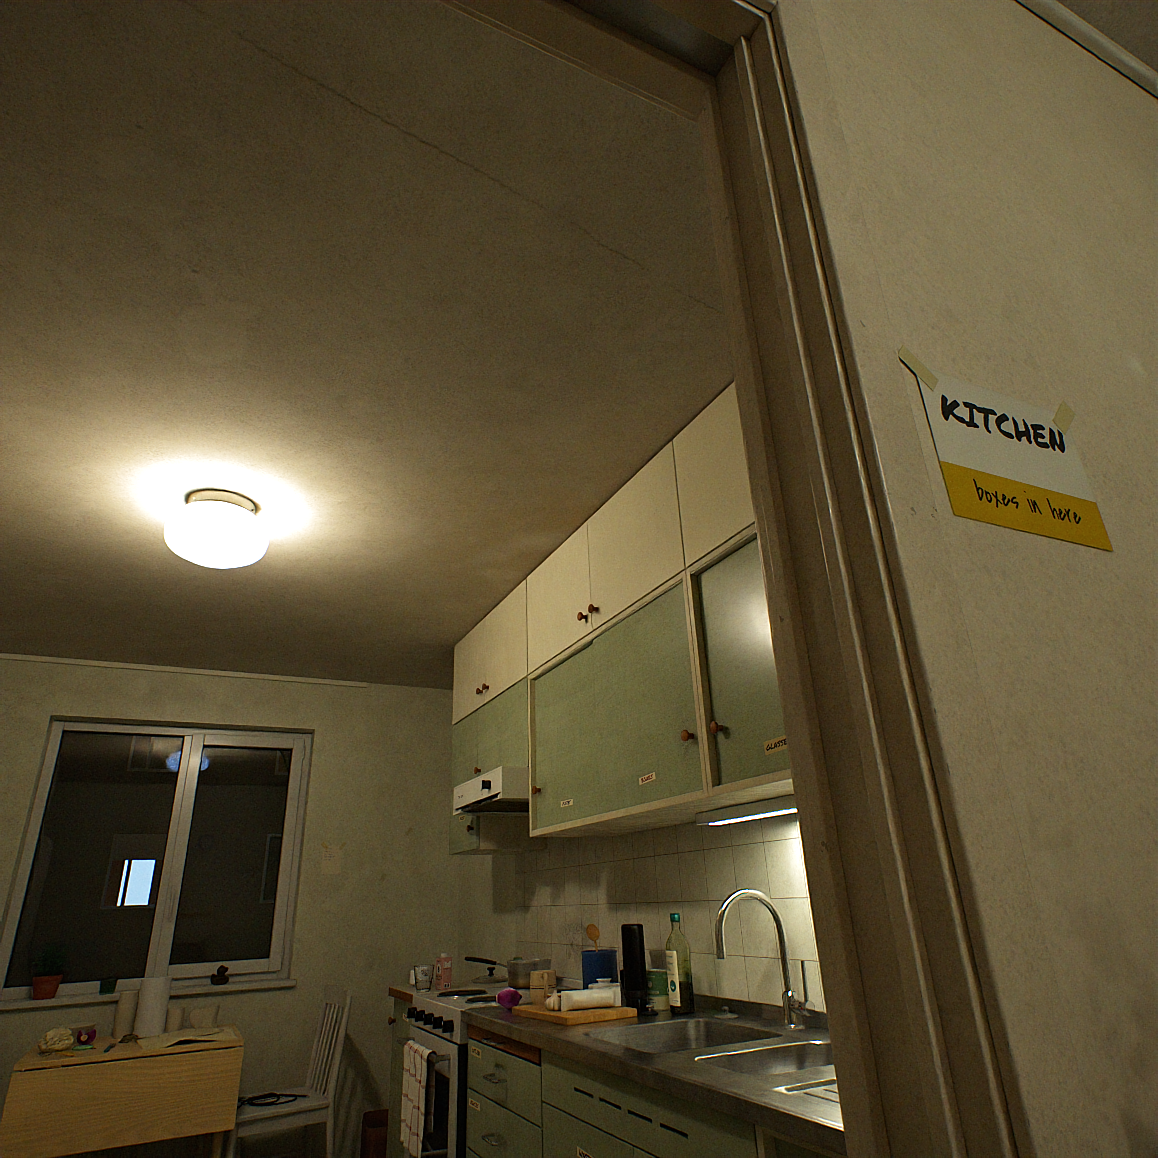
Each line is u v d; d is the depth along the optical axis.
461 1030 2.511
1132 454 0.788
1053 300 0.843
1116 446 0.779
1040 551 0.644
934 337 0.698
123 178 1.443
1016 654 0.577
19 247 1.582
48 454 2.281
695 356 1.976
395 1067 3.176
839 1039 0.517
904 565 0.537
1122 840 0.550
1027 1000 0.440
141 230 1.553
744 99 0.774
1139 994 0.500
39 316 1.762
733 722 1.892
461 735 3.749
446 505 2.659
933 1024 0.449
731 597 1.972
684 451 2.241
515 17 0.776
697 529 2.120
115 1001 3.624
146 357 1.903
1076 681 0.598
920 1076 0.446
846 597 0.552
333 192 1.486
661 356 1.970
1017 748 0.537
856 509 0.571
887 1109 0.476
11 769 3.774
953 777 0.481
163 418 2.137
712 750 1.939
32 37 1.210
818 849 0.541
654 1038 2.078
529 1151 2.007
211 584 3.217
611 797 2.354
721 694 1.952
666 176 1.481
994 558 0.610
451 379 2.025
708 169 0.844
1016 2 1.188
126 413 2.110
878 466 0.569
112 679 4.108
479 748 3.485
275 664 4.283
